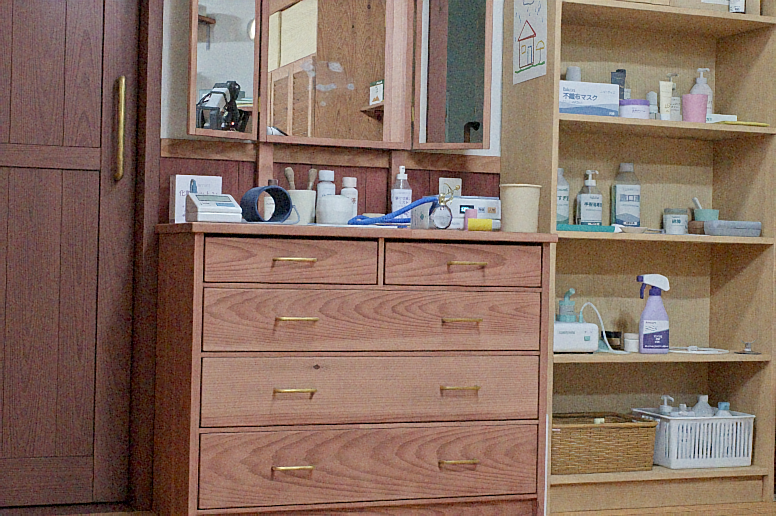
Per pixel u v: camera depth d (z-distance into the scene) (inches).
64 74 141.92
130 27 143.97
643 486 149.19
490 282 136.68
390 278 132.69
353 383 131.34
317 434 130.02
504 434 137.37
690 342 164.40
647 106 149.86
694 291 164.56
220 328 126.44
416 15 151.99
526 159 149.00
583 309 158.93
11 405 140.10
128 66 143.92
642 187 161.77
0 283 139.61
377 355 132.32
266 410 128.13
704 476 150.80
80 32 142.43
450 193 152.93
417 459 133.87
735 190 161.03
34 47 140.70
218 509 126.57
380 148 147.79
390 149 149.47
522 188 138.23
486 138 146.18
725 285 162.45
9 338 139.98
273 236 142.83
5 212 139.75
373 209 149.92
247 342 127.41
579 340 147.25
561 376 157.91
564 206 154.53
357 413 131.51
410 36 148.76
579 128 153.11
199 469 125.96
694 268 164.54
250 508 127.71
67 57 141.96
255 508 127.89
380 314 132.32
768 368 154.43
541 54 146.19
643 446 149.38
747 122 152.56
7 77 139.73
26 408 140.66
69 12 142.01
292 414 129.08
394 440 132.95
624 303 160.96
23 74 140.31
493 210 144.29
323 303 130.15
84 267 142.74
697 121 152.12
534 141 147.32
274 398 128.42
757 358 153.31
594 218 156.01
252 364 127.60
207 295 125.96
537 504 138.82
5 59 139.65
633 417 154.89
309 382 129.69
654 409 160.66
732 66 162.17
